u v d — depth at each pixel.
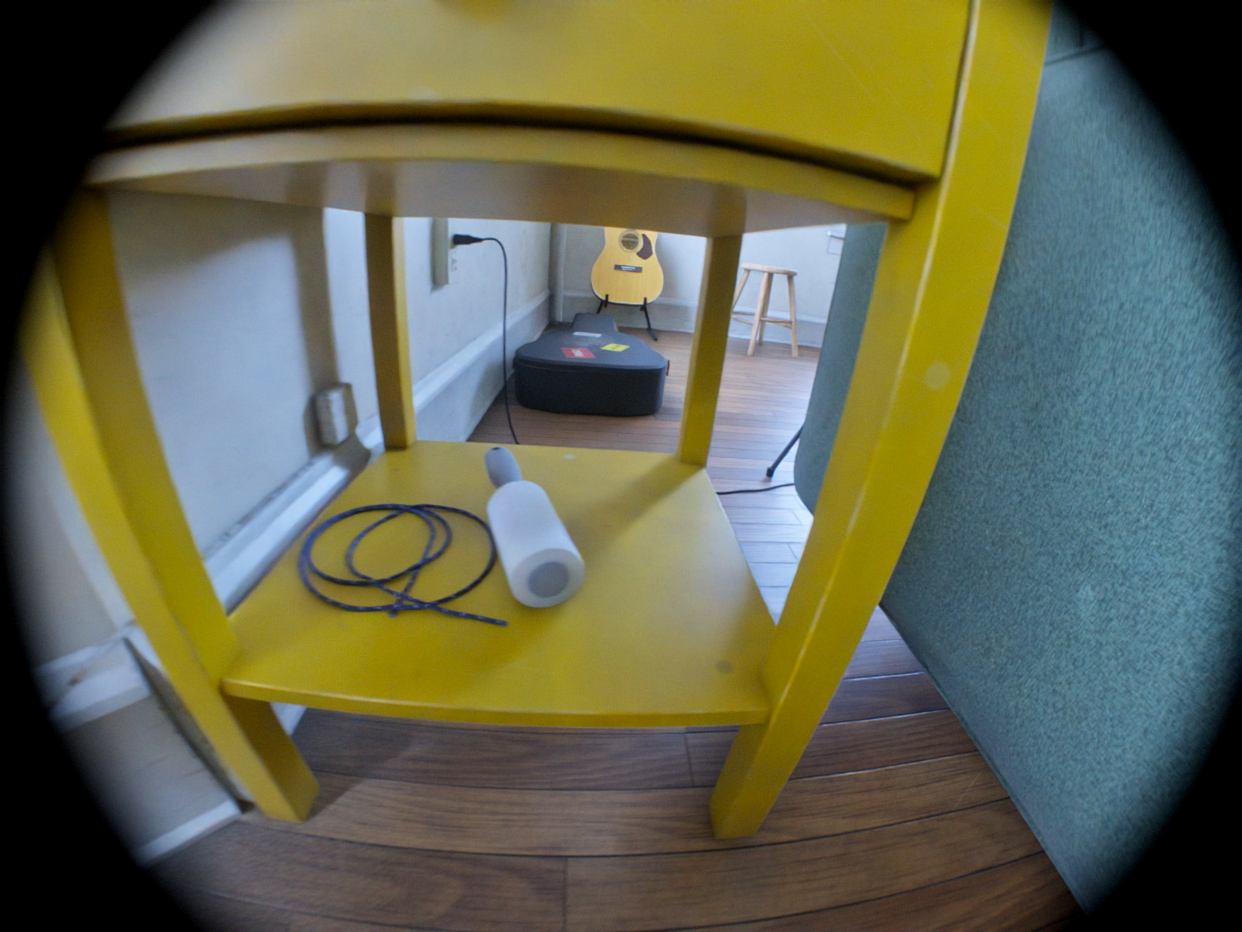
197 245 0.255
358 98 0.113
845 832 0.338
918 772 0.389
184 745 0.247
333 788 0.327
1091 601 0.193
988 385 0.272
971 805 0.354
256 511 0.344
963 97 0.123
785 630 0.253
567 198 0.236
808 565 0.233
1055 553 0.218
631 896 0.288
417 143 0.134
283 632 0.266
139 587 0.185
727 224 0.293
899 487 0.190
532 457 0.547
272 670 0.238
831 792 0.373
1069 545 0.209
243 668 0.235
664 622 0.322
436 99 0.116
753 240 2.584
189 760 0.251
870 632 0.572
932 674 0.323
